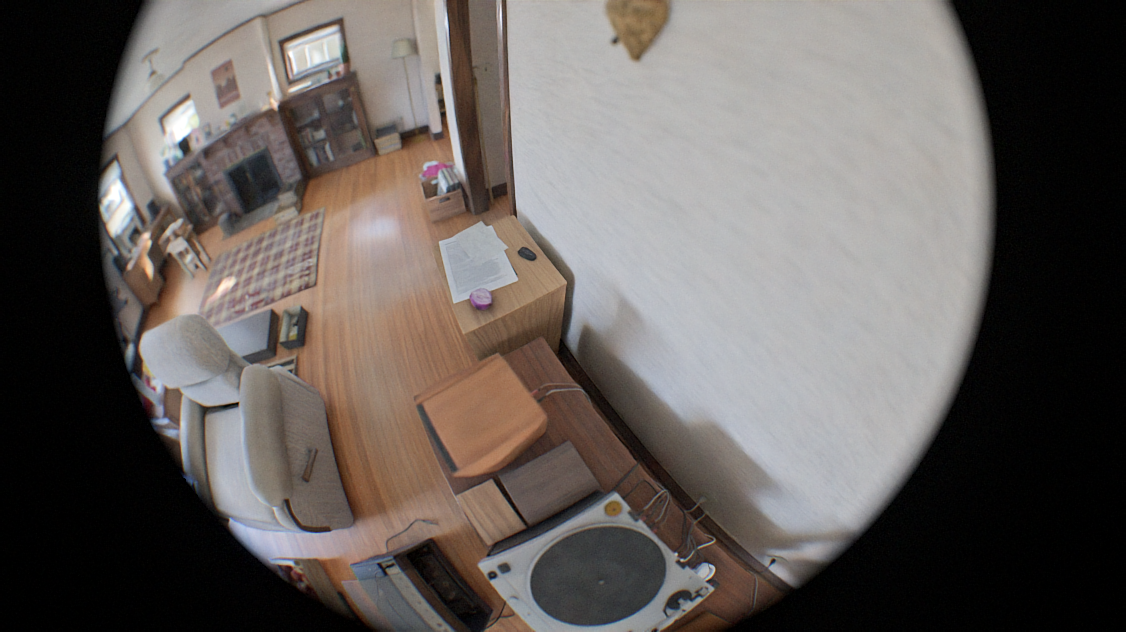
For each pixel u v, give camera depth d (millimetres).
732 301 409
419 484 756
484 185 2280
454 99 1763
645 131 493
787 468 259
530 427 420
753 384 376
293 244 1936
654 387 712
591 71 563
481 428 412
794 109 239
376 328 1446
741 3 241
